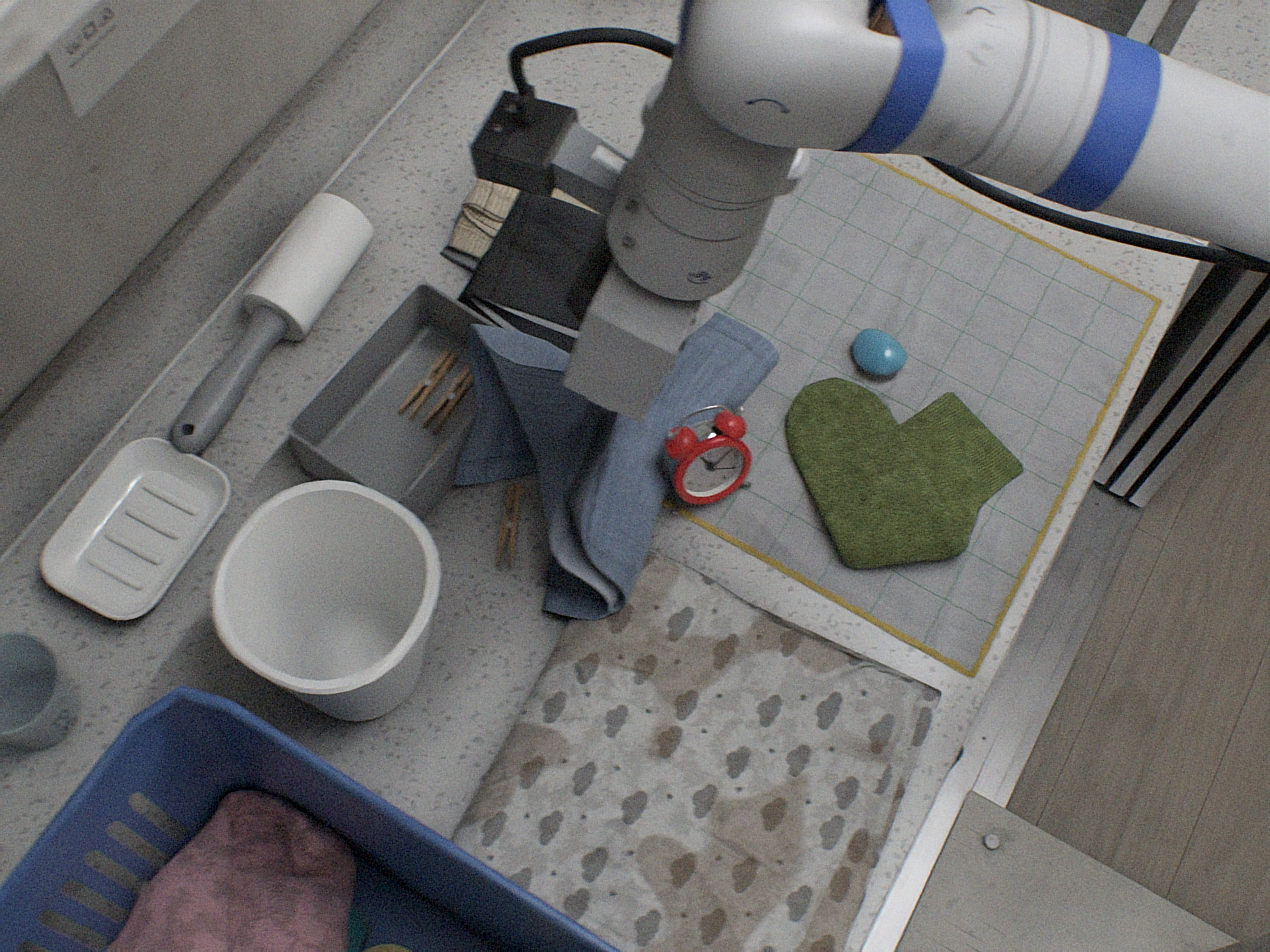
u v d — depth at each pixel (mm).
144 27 840
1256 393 2111
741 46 516
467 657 935
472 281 1054
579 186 685
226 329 1040
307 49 1014
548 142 678
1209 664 1918
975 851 1777
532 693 910
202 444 966
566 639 923
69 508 971
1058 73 544
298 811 833
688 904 861
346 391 987
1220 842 1810
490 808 859
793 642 942
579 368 747
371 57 1068
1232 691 1902
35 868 699
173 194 954
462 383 1018
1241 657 1924
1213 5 1222
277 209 1053
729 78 524
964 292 1079
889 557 959
